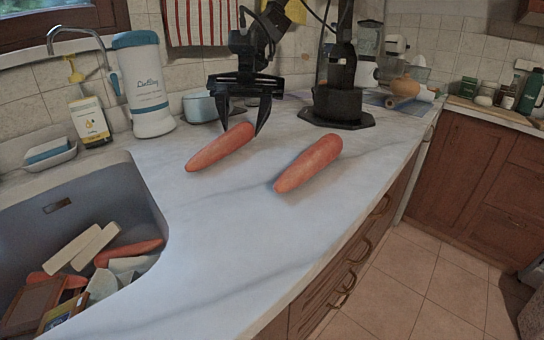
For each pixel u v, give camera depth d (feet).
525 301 2.396
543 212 2.195
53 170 0.995
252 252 0.579
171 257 0.548
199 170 0.981
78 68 1.171
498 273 3.001
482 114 2.465
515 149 2.323
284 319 1.042
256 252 0.579
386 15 4.302
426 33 3.859
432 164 3.463
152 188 0.847
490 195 2.808
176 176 0.934
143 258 1.021
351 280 2.822
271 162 1.045
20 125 0.991
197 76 1.946
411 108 2.222
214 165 1.023
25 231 0.899
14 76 0.863
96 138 1.233
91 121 1.167
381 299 2.979
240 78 1.195
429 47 3.952
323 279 1.342
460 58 3.573
